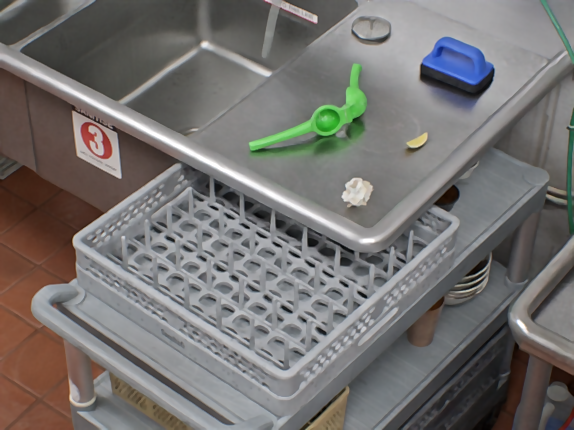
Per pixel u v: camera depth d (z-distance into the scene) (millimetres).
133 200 2486
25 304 3485
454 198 2632
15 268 3581
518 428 2401
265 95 2689
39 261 3601
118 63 3084
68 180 2885
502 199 2662
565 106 2928
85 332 2316
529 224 2767
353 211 2444
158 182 2523
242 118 2634
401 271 2361
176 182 2579
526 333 2189
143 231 2547
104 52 3024
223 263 2501
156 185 2521
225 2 3207
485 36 2851
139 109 3143
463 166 2498
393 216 2384
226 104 3165
